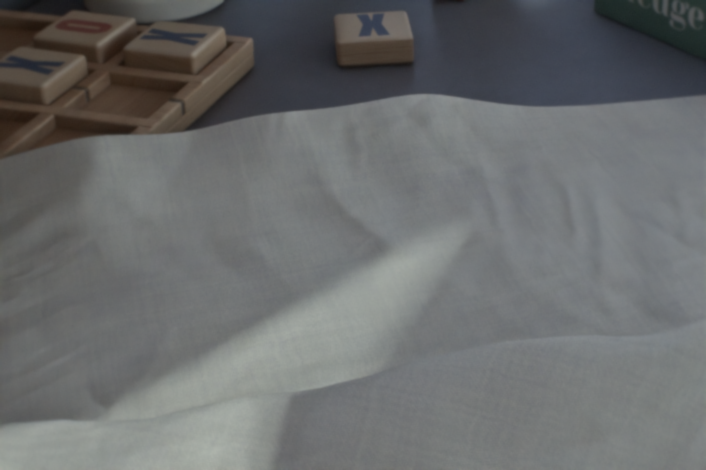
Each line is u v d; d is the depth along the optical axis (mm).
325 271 554
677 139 644
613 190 604
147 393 488
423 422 429
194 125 678
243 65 721
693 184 606
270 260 563
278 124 629
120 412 479
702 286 535
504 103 687
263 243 575
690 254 556
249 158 613
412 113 640
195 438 439
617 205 592
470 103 658
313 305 533
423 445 428
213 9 812
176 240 579
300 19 794
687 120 661
